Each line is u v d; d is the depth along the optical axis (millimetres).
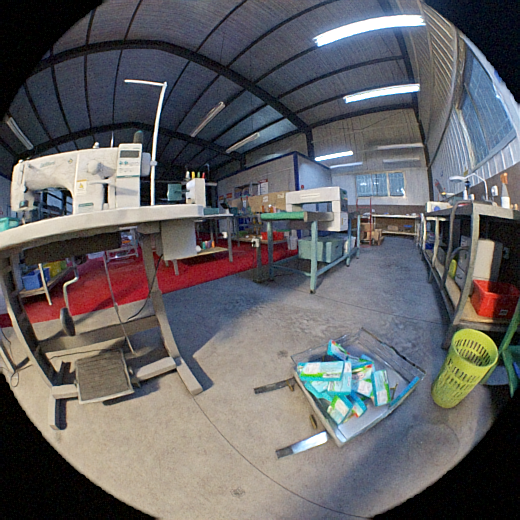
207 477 163
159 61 2742
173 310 1252
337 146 6525
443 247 1450
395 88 1221
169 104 5233
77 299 1135
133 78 2963
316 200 1811
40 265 759
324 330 968
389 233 5540
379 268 2021
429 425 168
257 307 1329
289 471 203
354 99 1749
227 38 2410
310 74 3829
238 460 249
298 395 532
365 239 3848
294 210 2126
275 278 1984
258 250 1893
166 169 13254
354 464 173
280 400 515
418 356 541
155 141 697
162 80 3700
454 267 869
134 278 1989
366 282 1630
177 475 139
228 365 724
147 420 330
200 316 1189
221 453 271
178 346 834
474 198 993
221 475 181
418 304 1006
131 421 292
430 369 424
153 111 5432
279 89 4815
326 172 6689
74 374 349
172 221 508
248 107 6044
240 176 7196
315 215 1403
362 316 1048
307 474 181
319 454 252
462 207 509
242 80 4185
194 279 2012
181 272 2301
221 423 400
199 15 1362
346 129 6004
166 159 11196
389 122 4573
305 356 766
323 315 1141
